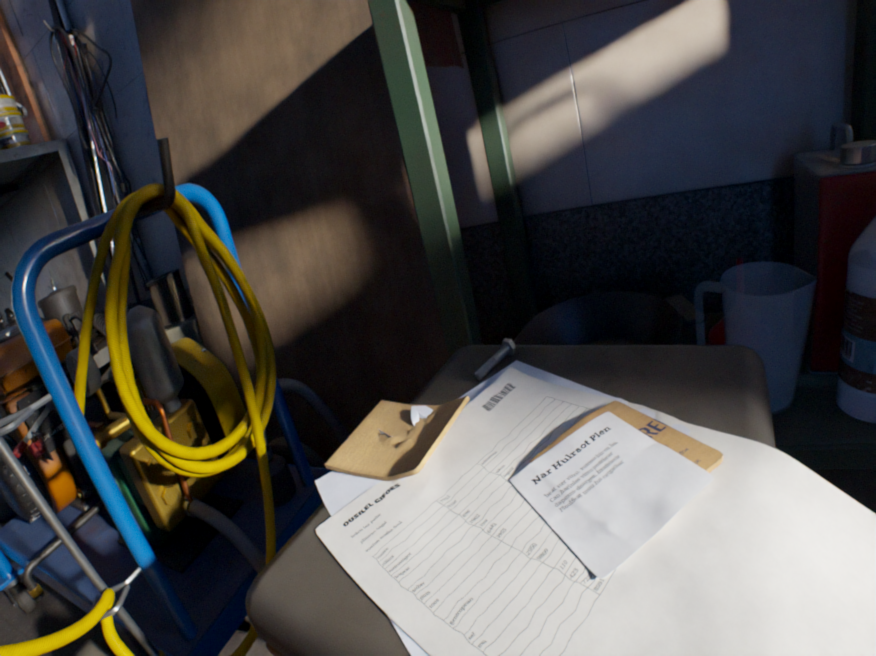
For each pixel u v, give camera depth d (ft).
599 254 2.909
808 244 1.859
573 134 2.728
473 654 0.652
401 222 2.812
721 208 2.490
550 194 2.925
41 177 5.395
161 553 2.153
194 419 2.160
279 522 2.208
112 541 2.371
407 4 1.686
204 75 3.174
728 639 0.540
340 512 1.031
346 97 2.736
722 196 2.464
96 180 4.648
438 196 1.851
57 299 3.081
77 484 2.723
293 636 0.795
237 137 3.188
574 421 1.078
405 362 3.078
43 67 4.568
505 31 2.653
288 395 3.660
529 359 1.407
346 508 1.038
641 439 0.916
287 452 2.779
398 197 2.774
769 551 0.630
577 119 2.684
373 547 0.910
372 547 0.911
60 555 2.360
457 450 1.116
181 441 2.051
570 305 2.795
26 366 2.365
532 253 3.094
